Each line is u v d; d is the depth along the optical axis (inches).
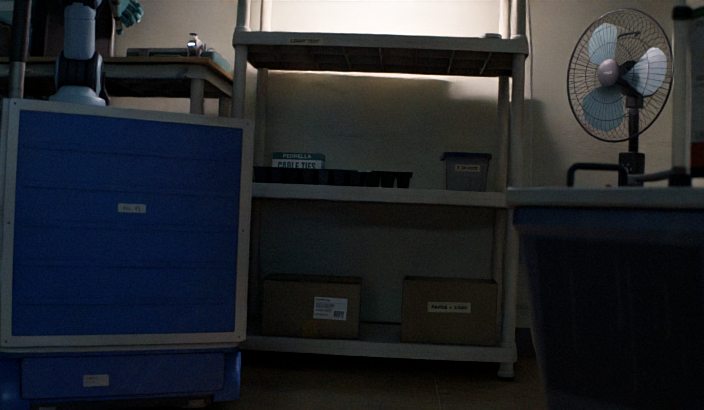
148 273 69.46
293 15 119.80
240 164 73.62
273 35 99.40
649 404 30.36
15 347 64.01
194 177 71.42
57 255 65.45
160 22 121.11
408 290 99.59
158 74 97.52
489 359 97.48
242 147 73.56
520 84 97.88
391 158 118.79
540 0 117.47
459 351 97.80
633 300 30.35
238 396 74.50
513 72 98.29
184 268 71.12
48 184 64.86
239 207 73.56
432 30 118.48
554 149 117.28
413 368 104.39
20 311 63.95
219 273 72.80
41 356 64.97
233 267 73.47
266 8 115.65
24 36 64.02
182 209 70.92
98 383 67.31
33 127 64.22
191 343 71.83
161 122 69.77
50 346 65.52
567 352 33.55
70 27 85.07
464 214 118.09
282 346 99.10
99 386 67.37
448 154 98.63
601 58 104.59
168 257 70.36
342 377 96.56
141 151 68.82
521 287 117.51
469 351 97.72
